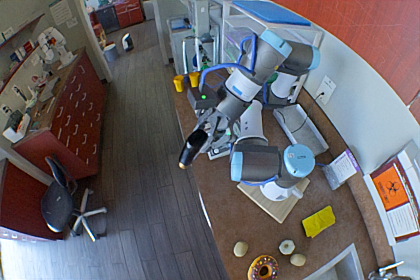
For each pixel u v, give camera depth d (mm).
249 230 504
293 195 549
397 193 264
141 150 1696
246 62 284
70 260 1013
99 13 3068
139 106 2032
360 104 446
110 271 1036
